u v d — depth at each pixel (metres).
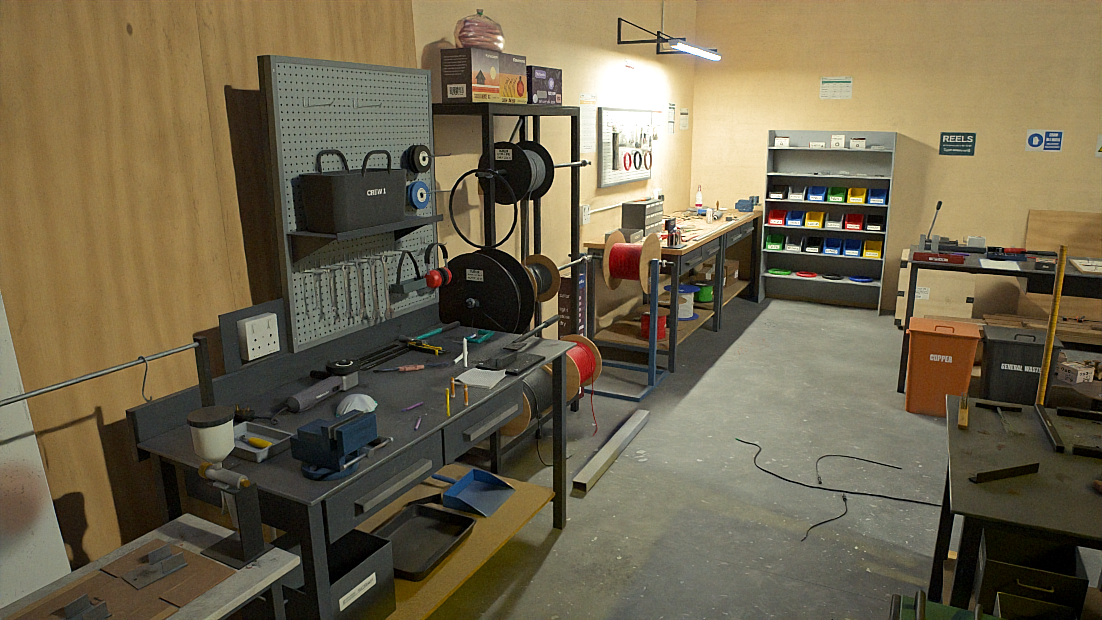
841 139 6.659
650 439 4.101
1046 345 2.478
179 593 1.538
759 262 7.460
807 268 7.214
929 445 3.980
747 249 7.489
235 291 2.548
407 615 2.337
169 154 2.273
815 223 6.826
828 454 3.890
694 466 3.770
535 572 2.868
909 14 6.370
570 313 4.509
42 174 1.928
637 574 2.853
